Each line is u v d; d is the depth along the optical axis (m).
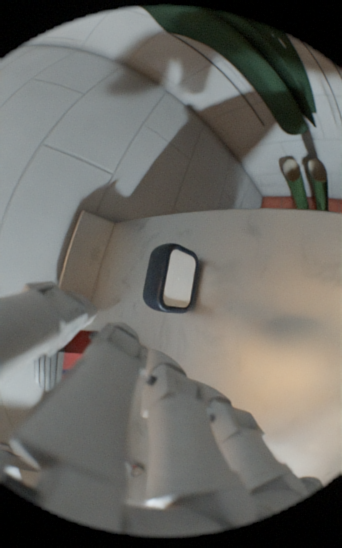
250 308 0.124
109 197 0.404
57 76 0.165
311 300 0.088
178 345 0.168
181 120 0.475
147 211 0.481
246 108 0.383
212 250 0.167
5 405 0.246
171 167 0.498
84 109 0.279
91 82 0.243
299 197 0.577
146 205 0.475
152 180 0.468
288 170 0.559
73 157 0.317
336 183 0.466
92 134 0.324
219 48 0.116
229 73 0.240
